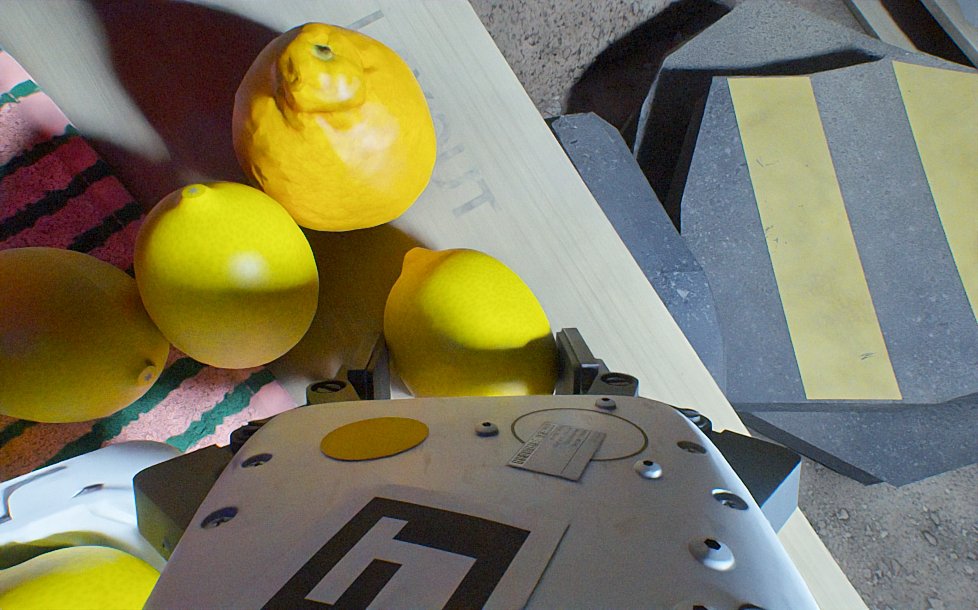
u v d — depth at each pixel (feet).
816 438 3.007
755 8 3.157
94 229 0.837
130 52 0.911
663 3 3.719
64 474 0.660
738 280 2.507
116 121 0.887
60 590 0.603
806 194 2.583
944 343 2.444
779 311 2.477
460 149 0.872
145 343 0.681
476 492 0.336
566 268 0.833
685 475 0.370
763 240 2.543
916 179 2.594
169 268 0.614
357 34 0.700
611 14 3.621
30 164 0.858
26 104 0.877
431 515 0.315
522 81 3.637
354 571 0.278
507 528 0.303
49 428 0.781
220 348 0.665
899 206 2.569
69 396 0.644
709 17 3.902
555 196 0.857
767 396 2.404
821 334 2.453
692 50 3.110
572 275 0.831
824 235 2.543
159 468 0.493
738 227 2.557
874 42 3.104
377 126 0.666
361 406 0.478
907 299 2.483
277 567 0.288
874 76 2.700
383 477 0.356
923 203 2.571
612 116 3.762
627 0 3.609
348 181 0.679
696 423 0.539
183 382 0.791
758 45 3.111
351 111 0.642
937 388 2.406
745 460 0.496
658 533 0.309
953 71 2.694
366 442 0.402
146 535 0.472
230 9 0.926
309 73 0.606
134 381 0.669
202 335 0.650
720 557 0.292
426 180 0.769
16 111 0.875
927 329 2.456
